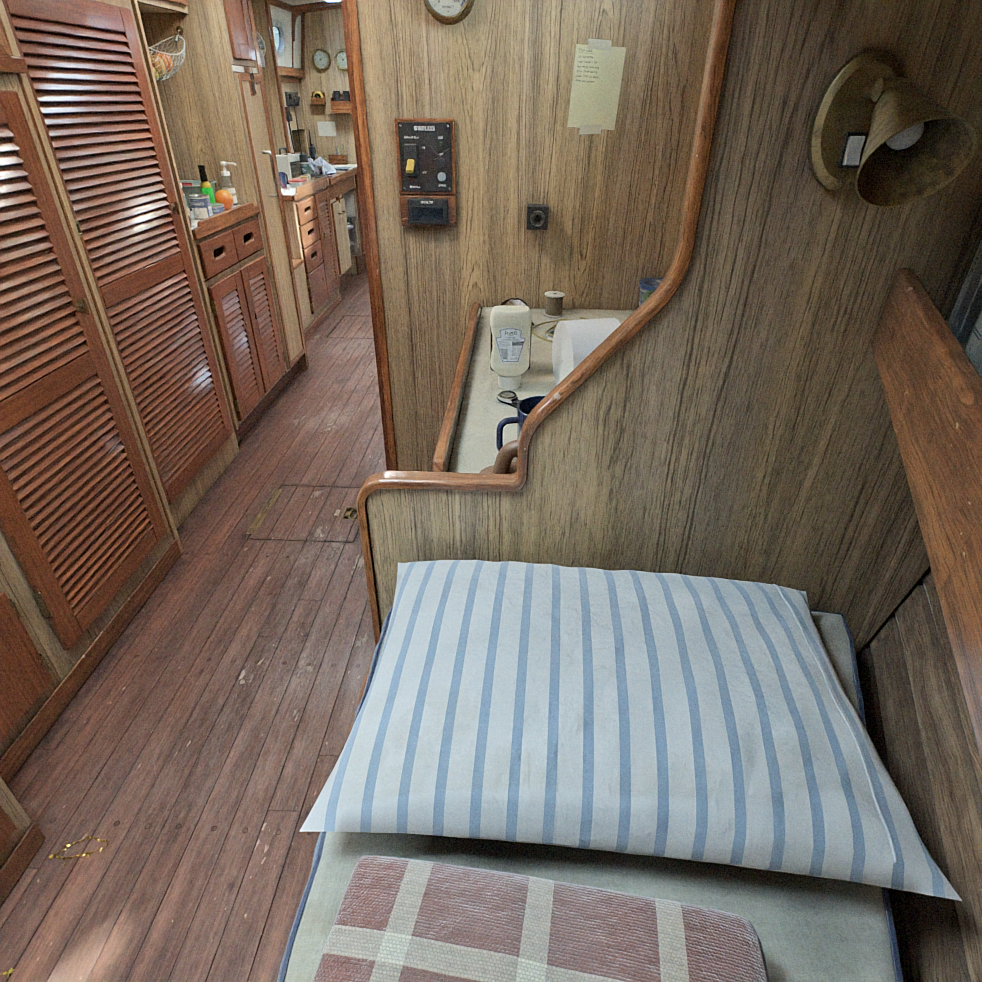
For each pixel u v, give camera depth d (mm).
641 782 502
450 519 790
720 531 780
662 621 619
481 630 615
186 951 1131
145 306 1967
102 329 1679
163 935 1152
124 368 1873
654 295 636
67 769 1434
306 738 1507
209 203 2451
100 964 1113
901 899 606
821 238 592
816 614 810
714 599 672
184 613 1868
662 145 1393
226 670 1684
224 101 2588
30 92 1406
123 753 1469
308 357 3703
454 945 405
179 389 2191
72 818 1337
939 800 610
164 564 2000
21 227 1377
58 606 1524
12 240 1357
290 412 3058
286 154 4035
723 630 617
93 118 1710
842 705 575
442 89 1355
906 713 725
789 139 550
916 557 788
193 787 1399
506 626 616
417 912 425
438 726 539
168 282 2100
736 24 508
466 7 1255
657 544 796
